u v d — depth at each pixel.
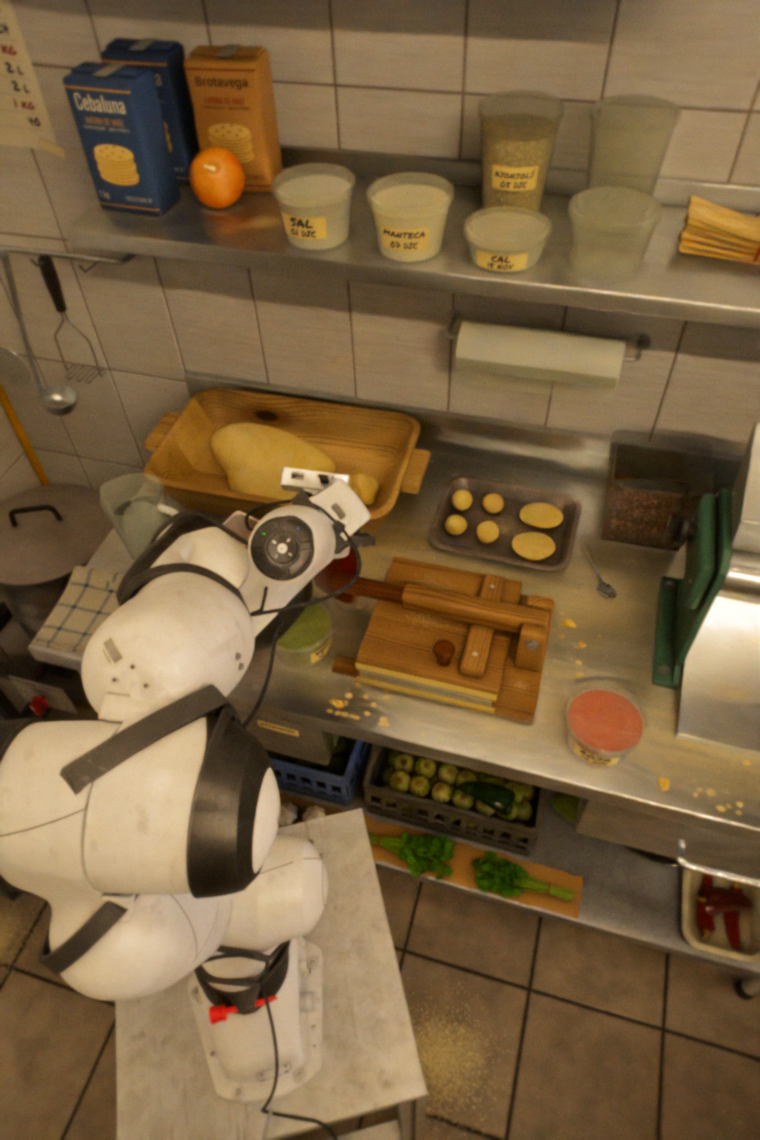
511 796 1.679
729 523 1.079
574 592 1.360
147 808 0.466
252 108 1.106
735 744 1.144
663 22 0.988
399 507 1.514
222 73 1.078
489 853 1.705
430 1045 1.683
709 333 1.279
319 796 1.812
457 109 1.132
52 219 1.479
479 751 1.166
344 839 1.167
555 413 1.482
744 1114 1.587
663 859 1.676
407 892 1.894
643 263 1.026
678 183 1.107
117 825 0.463
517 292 1.018
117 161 1.110
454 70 1.095
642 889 1.669
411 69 1.109
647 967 1.769
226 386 1.642
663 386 1.375
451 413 1.540
